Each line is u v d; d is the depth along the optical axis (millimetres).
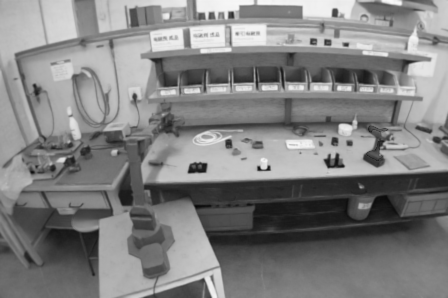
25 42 1608
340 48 1345
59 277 1608
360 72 1630
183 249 1038
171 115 1258
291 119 1902
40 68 1553
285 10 1550
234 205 1797
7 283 1479
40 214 1863
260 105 1777
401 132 1746
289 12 1557
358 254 1837
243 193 1358
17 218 1584
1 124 1445
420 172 1314
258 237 2020
